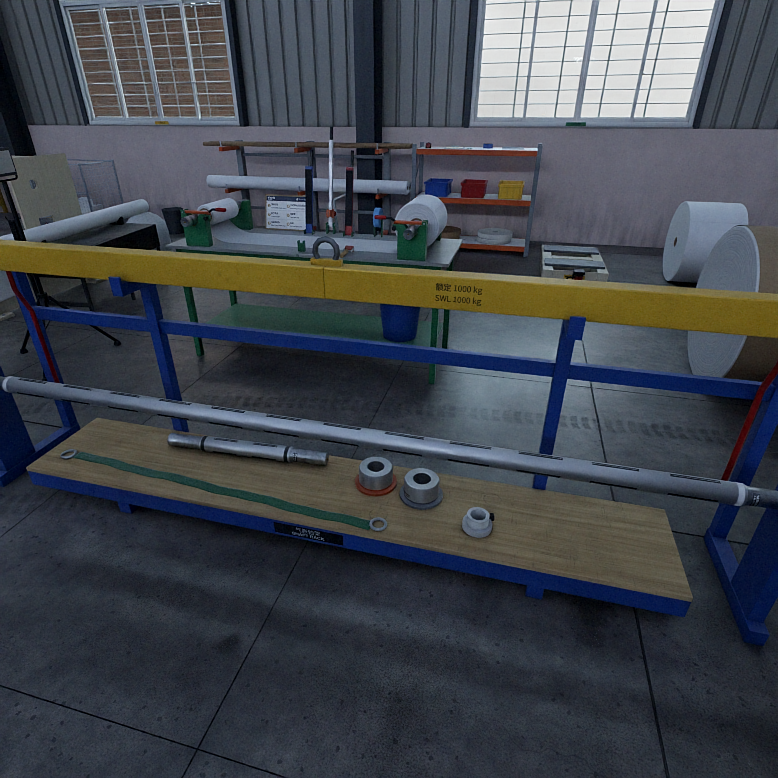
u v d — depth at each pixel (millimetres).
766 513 1710
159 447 2479
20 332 4191
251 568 2025
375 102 6759
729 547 2037
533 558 1860
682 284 5299
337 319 3826
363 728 1499
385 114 6963
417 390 3308
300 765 1415
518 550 1894
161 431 2603
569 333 1685
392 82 6759
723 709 1545
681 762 1419
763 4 5491
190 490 2198
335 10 6541
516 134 6523
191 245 3354
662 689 1598
